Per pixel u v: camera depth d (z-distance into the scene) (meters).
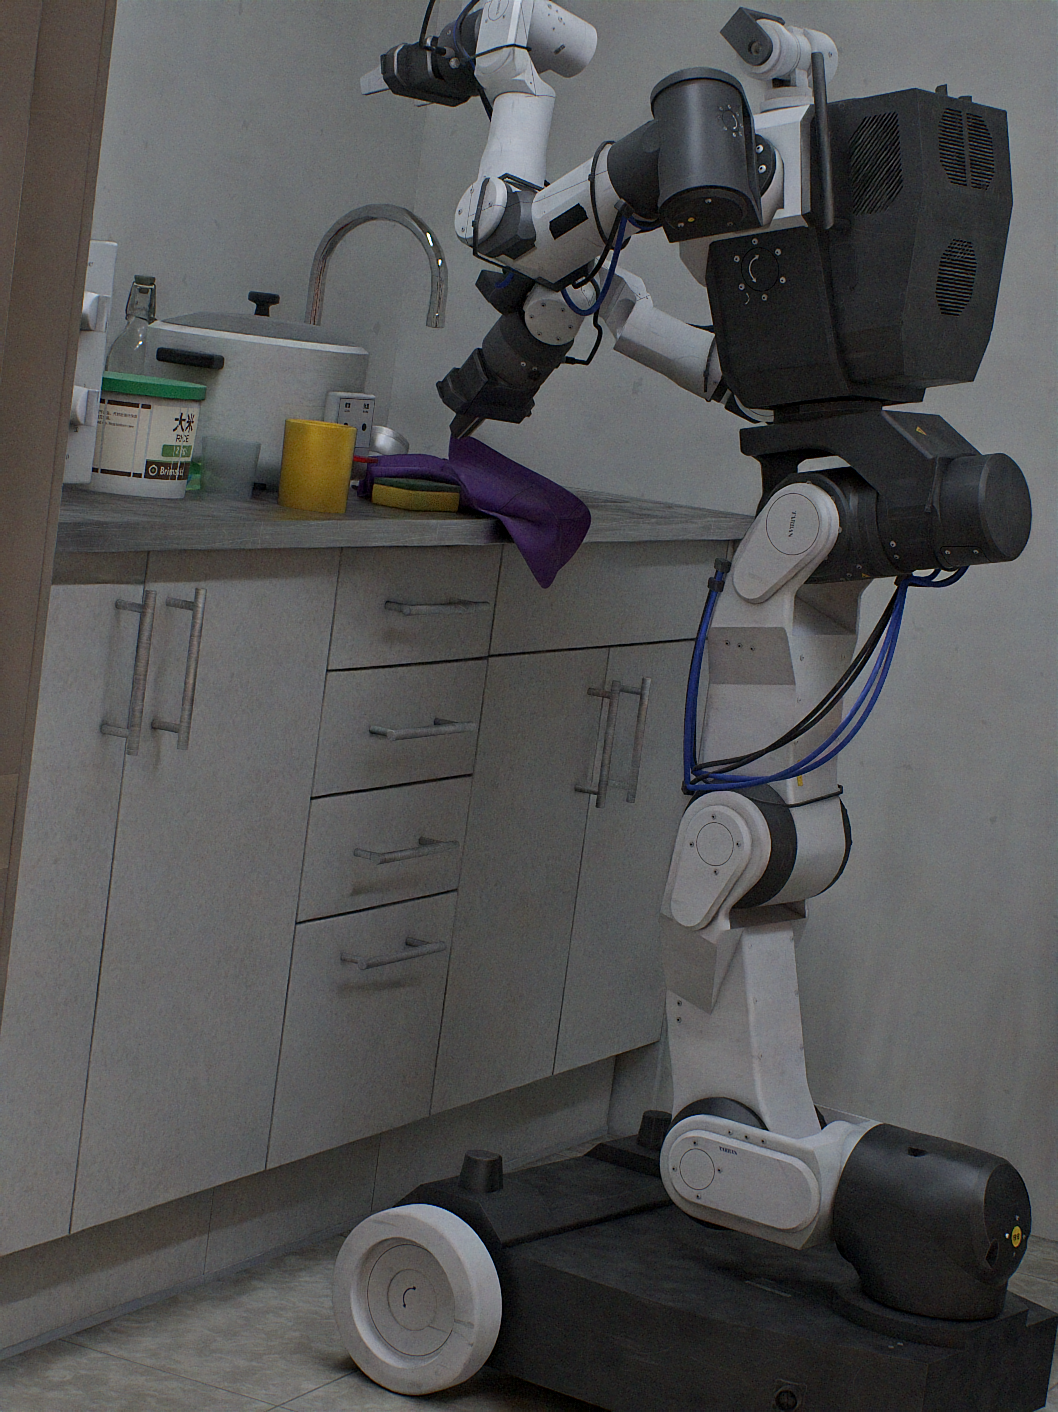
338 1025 4.020
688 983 3.712
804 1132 3.719
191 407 3.732
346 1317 3.706
